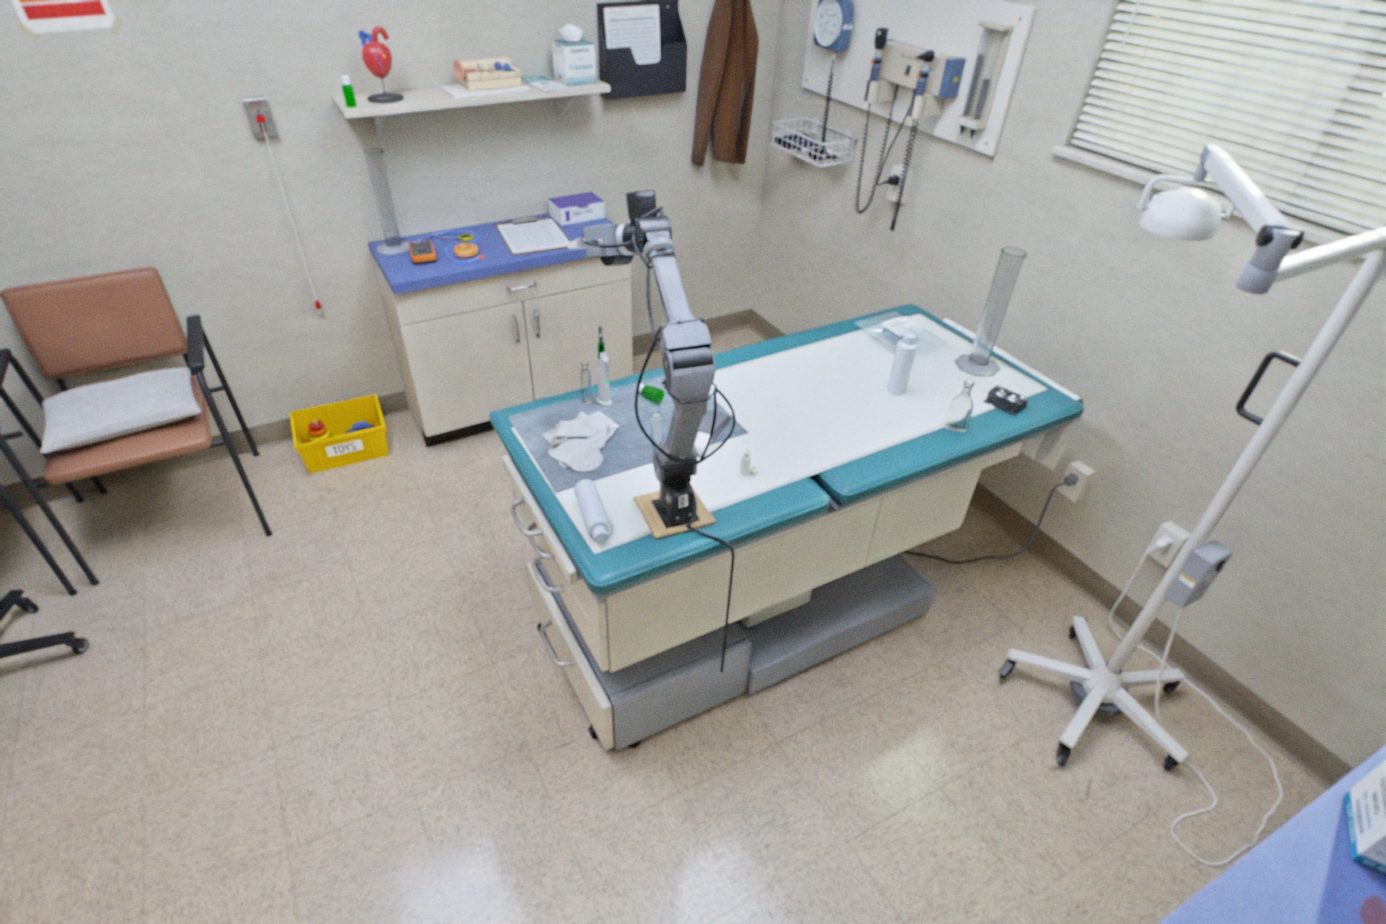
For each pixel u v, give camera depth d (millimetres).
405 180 2712
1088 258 2155
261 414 2957
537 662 2248
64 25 2070
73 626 2319
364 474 2913
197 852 1803
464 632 2330
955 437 1874
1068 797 1953
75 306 2359
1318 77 1600
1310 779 2004
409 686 2175
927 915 1726
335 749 2018
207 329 2687
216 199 2472
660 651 1790
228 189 2472
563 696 2159
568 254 2745
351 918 1698
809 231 3241
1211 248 1864
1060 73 2072
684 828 1871
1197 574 1732
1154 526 2214
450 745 2033
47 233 2315
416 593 2449
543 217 2993
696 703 2049
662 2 2770
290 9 2281
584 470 1738
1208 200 1442
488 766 1988
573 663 2009
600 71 2796
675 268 1361
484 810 1896
